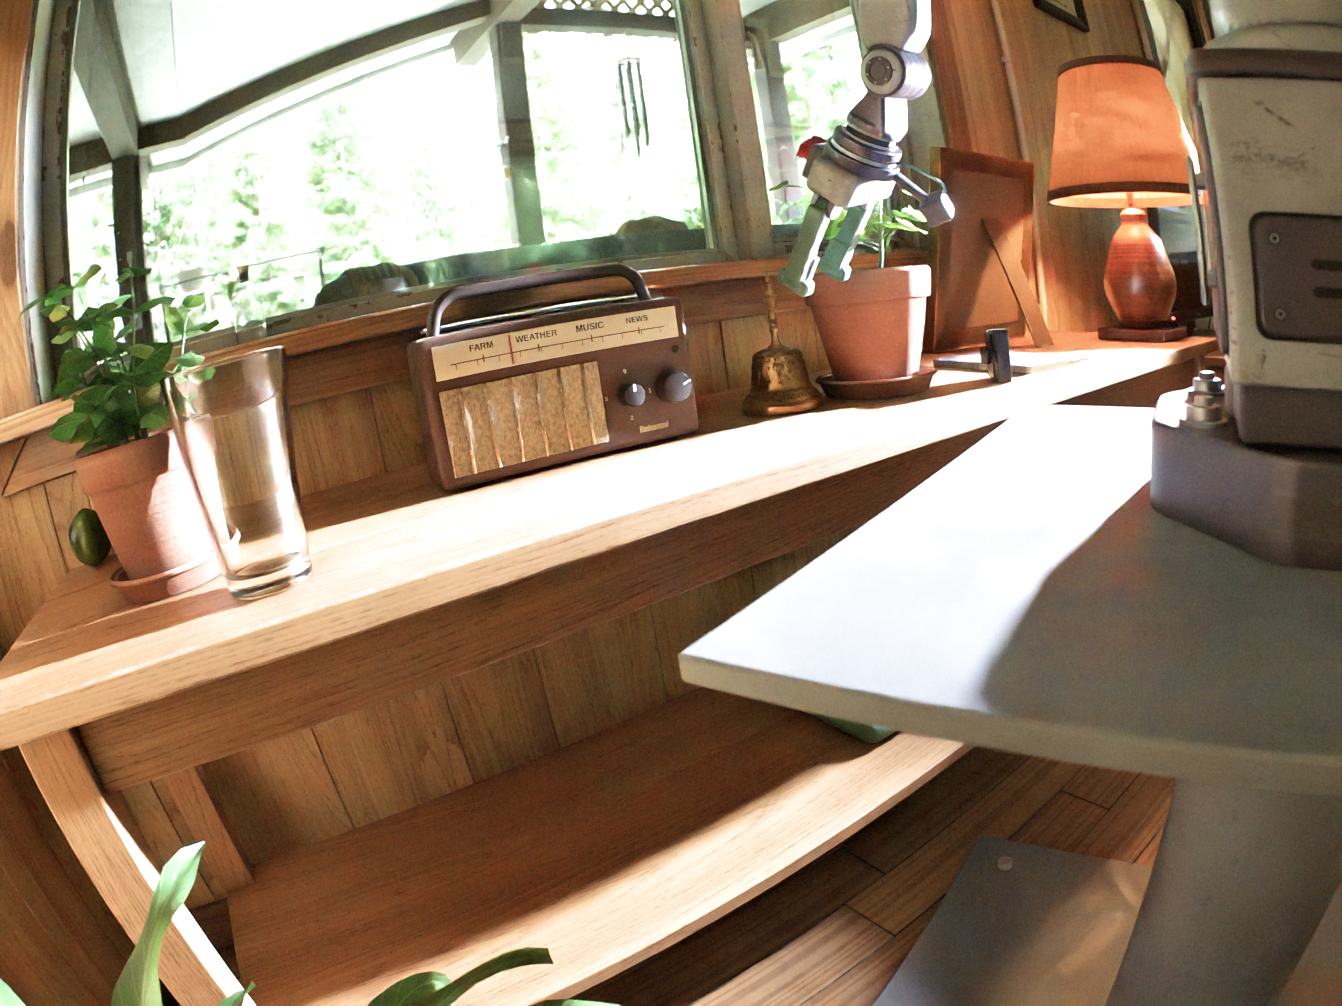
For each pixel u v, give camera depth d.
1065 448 0.470
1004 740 0.196
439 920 0.637
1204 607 0.230
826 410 0.779
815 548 1.262
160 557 0.429
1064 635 0.233
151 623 0.384
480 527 0.502
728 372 1.103
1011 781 0.975
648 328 0.675
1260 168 0.214
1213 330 1.939
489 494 0.599
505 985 0.553
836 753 0.862
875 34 0.534
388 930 0.619
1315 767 0.140
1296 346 0.228
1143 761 0.171
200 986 0.358
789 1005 0.669
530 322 0.622
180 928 0.352
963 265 1.187
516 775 0.889
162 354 0.437
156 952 0.201
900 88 0.543
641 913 0.640
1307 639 0.192
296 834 0.809
